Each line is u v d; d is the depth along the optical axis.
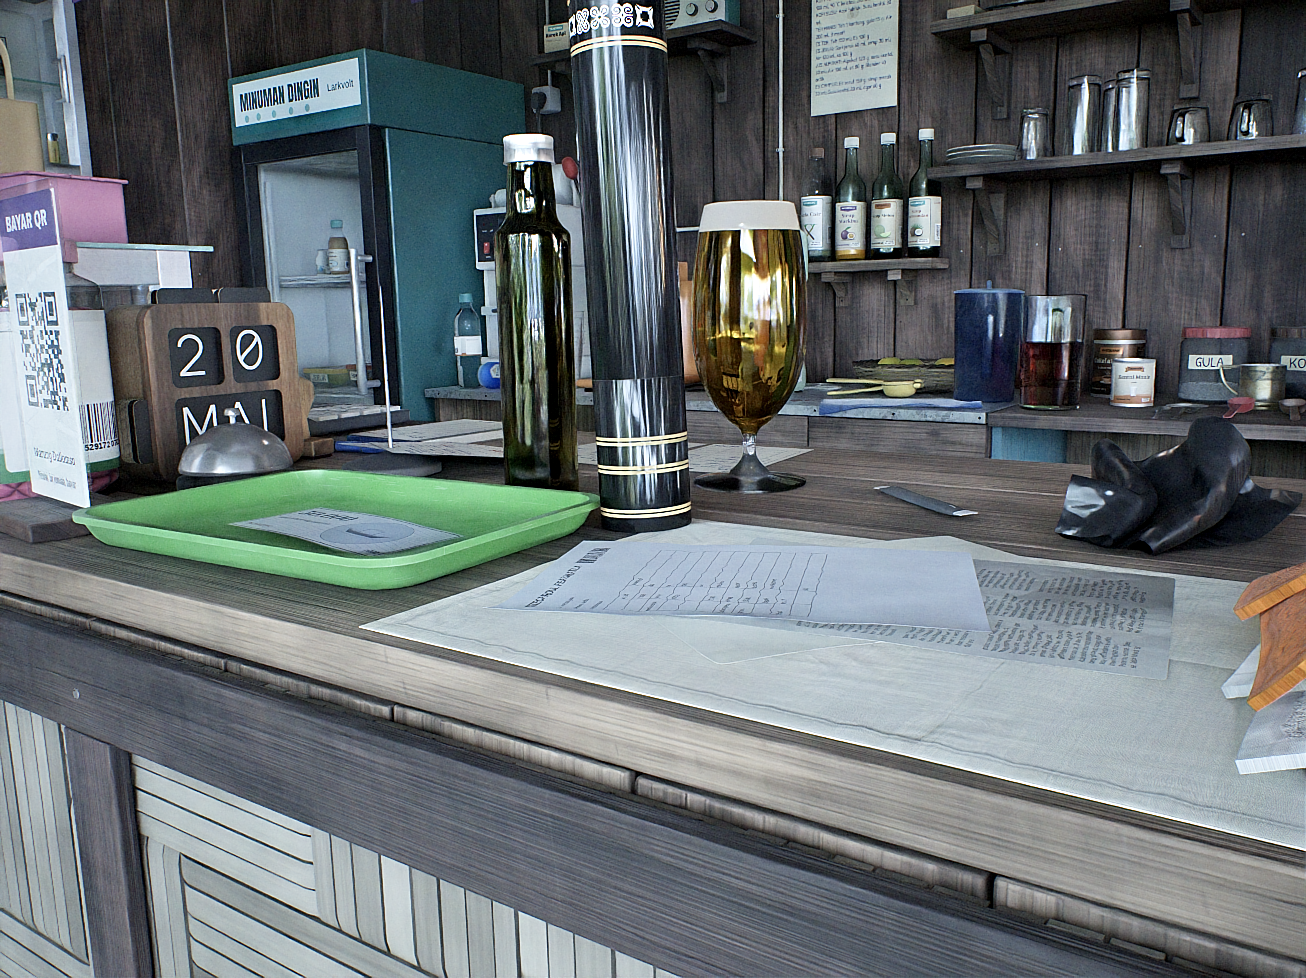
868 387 2.331
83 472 0.646
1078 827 0.277
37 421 0.689
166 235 2.718
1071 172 2.095
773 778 0.329
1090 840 0.276
